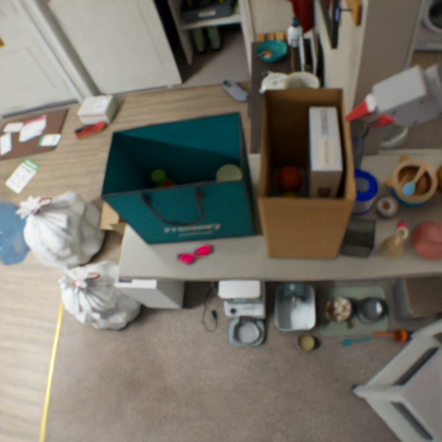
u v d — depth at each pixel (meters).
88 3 2.015
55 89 2.707
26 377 1.853
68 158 2.577
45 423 1.709
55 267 2.017
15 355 1.929
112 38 2.288
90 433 1.653
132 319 1.876
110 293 1.696
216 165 1.010
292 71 1.390
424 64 2.374
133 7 2.056
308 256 0.924
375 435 1.417
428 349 1.338
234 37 2.880
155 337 1.841
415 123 0.523
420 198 0.894
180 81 2.664
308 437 1.478
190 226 0.936
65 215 1.857
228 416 1.592
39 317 2.018
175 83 2.686
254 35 2.198
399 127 1.782
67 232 1.870
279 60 1.462
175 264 1.004
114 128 2.620
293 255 0.930
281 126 0.915
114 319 1.771
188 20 2.445
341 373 1.585
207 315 1.846
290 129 0.922
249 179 0.976
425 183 0.940
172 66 2.526
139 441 1.600
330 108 0.801
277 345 1.709
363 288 1.747
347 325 1.677
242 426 1.558
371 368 1.564
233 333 1.736
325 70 1.317
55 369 1.849
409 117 0.497
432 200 0.940
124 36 2.274
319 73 1.524
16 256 2.260
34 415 1.739
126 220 0.898
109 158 0.838
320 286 1.802
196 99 2.591
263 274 0.943
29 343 1.950
